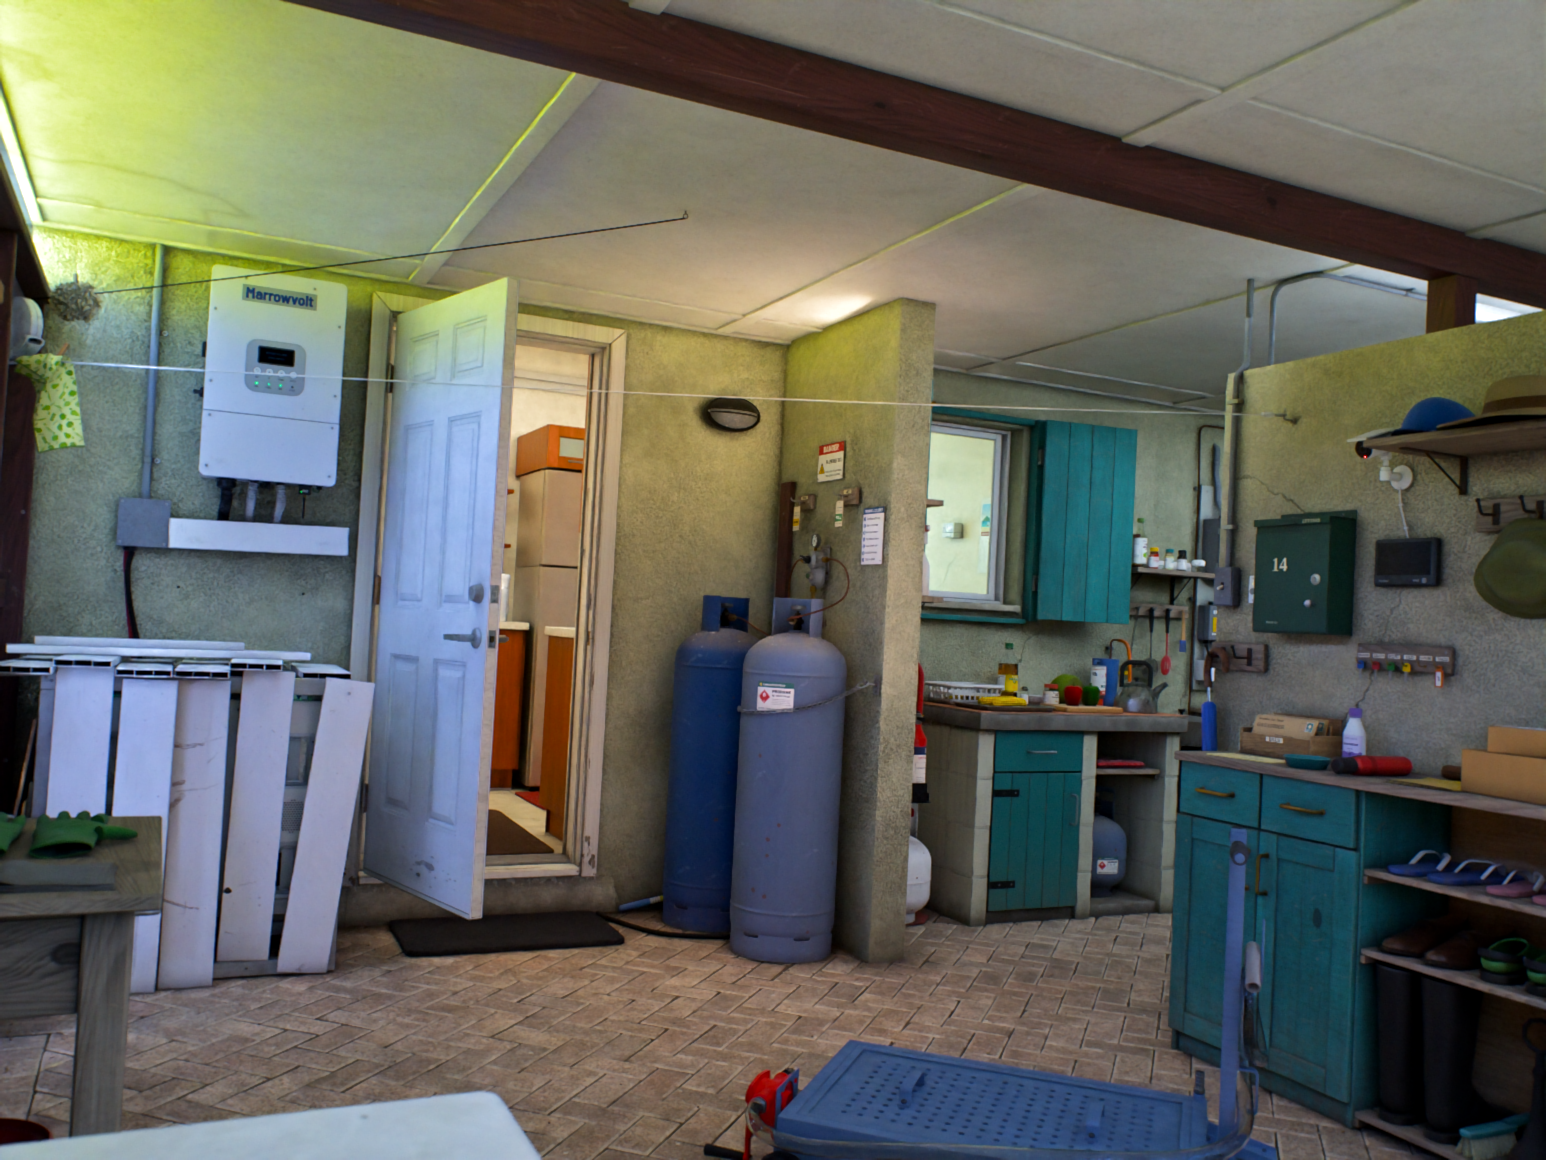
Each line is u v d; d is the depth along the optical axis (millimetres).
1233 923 2492
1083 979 4354
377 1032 3441
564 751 5336
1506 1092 3098
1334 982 3155
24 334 3520
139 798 3697
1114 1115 2641
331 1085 3049
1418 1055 3045
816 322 4933
